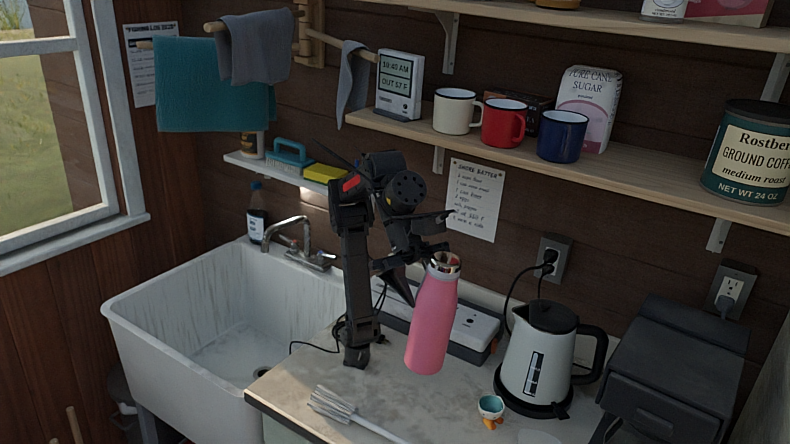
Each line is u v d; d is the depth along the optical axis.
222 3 1.642
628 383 0.862
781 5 0.933
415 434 1.121
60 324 1.707
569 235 1.292
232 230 2.012
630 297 1.263
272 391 1.203
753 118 0.837
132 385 1.590
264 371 1.773
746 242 1.090
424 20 1.308
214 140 1.888
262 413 1.256
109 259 1.787
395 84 1.185
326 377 1.253
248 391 1.200
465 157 1.372
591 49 1.123
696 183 0.960
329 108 1.557
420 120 1.209
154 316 1.651
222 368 1.762
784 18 0.937
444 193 1.444
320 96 1.560
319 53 1.486
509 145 1.061
